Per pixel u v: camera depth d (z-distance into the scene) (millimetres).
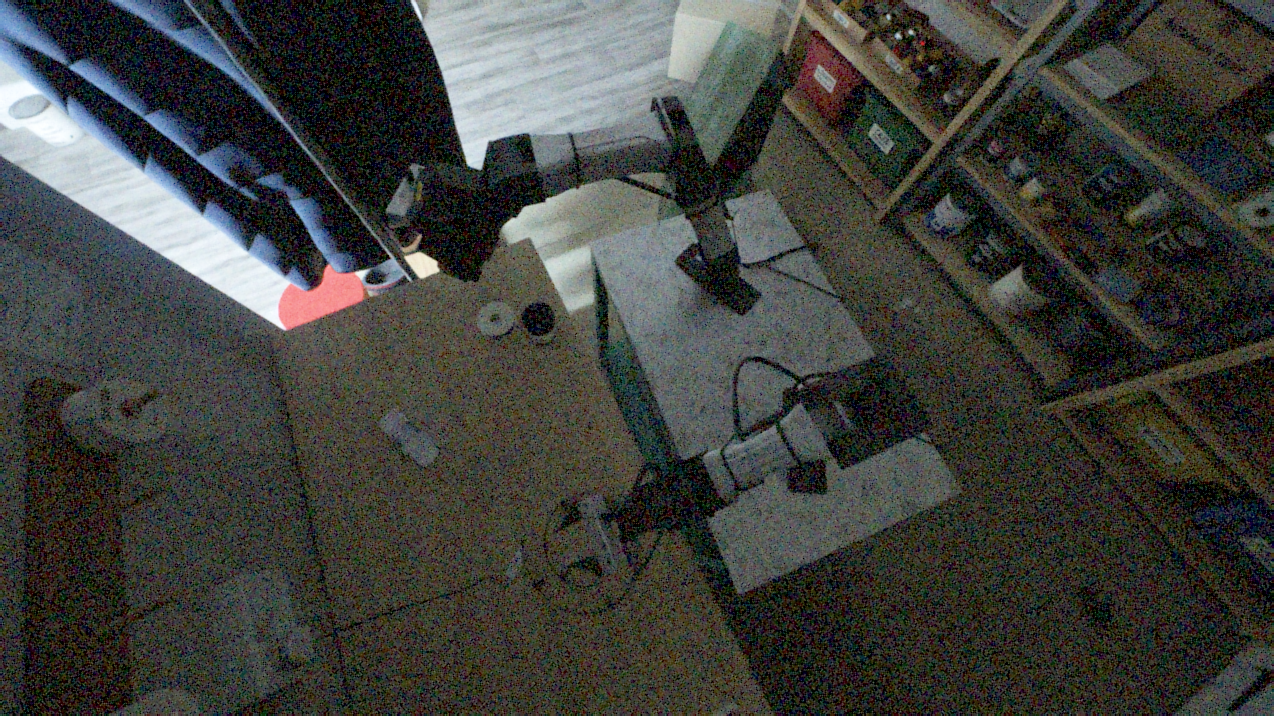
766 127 1805
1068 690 1351
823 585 1447
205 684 503
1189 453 1392
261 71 620
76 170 2041
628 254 1006
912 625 1409
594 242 1017
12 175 547
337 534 792
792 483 808
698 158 568
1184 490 1516
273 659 548
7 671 358
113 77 571
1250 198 1095
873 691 1338
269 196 806
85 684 386
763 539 779
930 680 1353
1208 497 1499
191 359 700
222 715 506
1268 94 1211
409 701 700
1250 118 1232
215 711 500
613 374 1557
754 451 529
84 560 426
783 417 515
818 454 465
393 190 903
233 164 722
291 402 883
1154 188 1483
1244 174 1129
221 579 580
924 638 1395
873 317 1841
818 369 908
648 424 1490
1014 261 1819
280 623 587
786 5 2660
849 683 1345
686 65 2297
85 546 432
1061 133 1542
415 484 828
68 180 2018
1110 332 1612
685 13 2089
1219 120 1225
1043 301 1627
